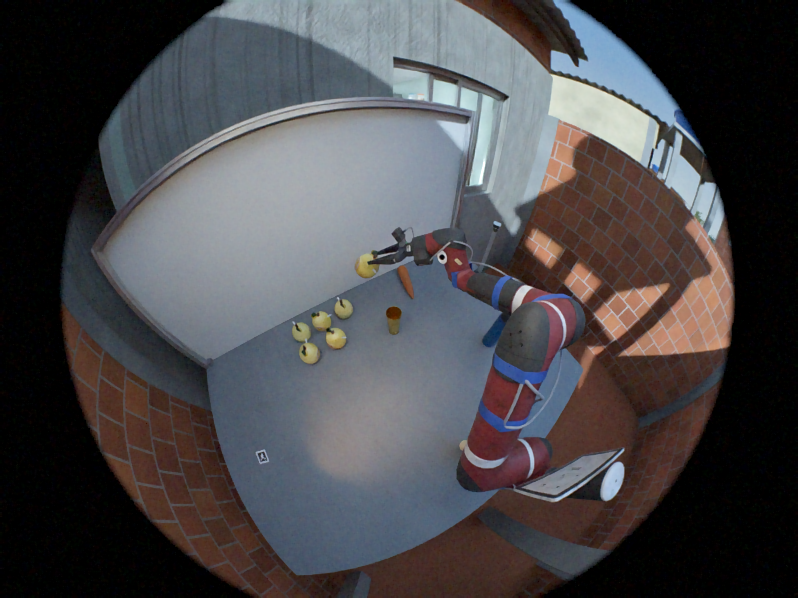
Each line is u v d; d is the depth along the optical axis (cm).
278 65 25.9
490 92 74.8
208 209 42.6
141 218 21.8
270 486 42.8
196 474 35.2
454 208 117.8
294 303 95.9
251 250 64.1
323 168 61.2
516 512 67.8
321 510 40.1
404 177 84.0
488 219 168.4
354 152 63.1
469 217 149.3
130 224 18.1
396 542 31.5
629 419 84.1
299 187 60.9
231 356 82.0
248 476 42.9
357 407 72.7
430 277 121.5
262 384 74.9
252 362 81.7
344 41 28.1
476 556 41.2
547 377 76.4
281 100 38.1
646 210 59.0
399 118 60.6
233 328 78.6
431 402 74.3
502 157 118.9
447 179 98.9
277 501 38.4
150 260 31.7
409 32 30.8
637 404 84.3
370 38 30.1
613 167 73.0
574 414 118.1
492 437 25.8
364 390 77.8
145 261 29.8
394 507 44.0
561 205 145.0
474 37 35.2
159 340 71.0
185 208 35.5
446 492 47.7
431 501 45.4
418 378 81.6
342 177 68.2
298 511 37.4
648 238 66.4
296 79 34.4
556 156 120.9
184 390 73.0
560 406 65.0
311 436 62.5
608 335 134.6
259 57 18.8
